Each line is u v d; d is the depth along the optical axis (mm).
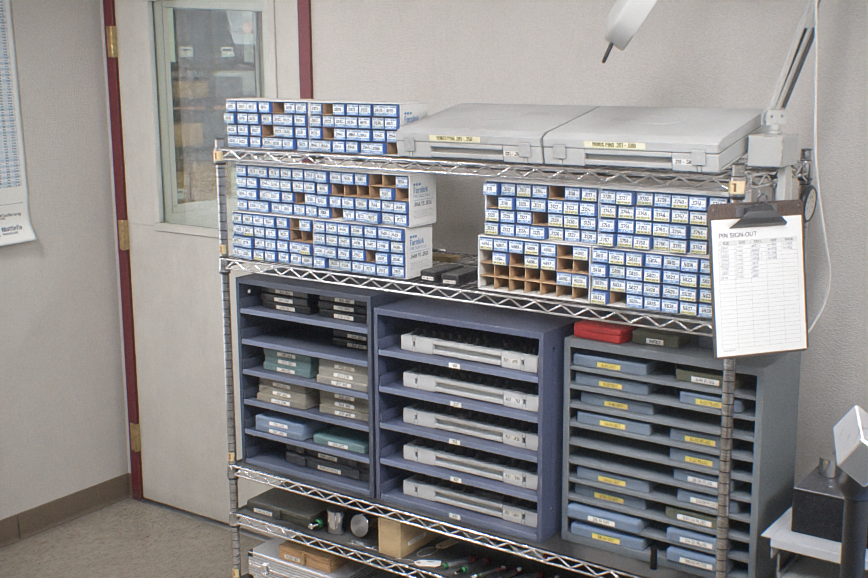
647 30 3102
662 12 3069
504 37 3361
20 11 4087
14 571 4052
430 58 3524
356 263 3033
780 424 2620
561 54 3262
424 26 3518
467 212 3536
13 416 4240
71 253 4370
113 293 4552
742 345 2375
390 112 2914
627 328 2718
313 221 3107
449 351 2977
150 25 4221
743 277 2371
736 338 2370
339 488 3209
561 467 2888
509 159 2714
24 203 4178
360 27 3661
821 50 2847
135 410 4606
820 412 2994
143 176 4372
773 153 2489
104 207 4472
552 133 2650
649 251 2547
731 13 2962
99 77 4390
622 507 2764
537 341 2901
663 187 2473
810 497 2448
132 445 4649
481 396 2924
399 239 2929
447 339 3010
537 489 2821
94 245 4453
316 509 3368
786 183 2526
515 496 2864
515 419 2927
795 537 2455
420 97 3569
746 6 2937
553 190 2697
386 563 3450
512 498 2974
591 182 2570
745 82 2969
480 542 2920
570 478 2828
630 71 3149
